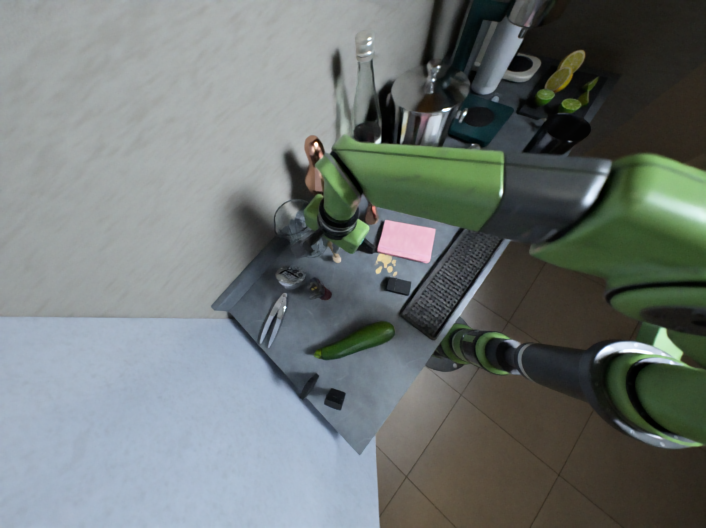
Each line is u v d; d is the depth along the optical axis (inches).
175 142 8.94
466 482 37.86
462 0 19.04
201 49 7.77
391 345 16.16
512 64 22.51
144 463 7.19
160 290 12.90
